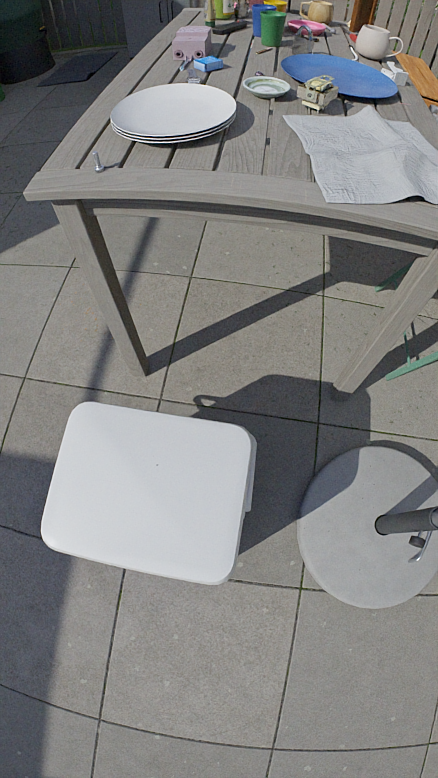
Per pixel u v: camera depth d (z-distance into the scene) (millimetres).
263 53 714
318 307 1284
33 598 905
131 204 544
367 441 1099
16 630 864
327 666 848
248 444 668
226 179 480
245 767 729
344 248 1403
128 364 1098
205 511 617
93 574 941
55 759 711
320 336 1238
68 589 921
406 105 623
